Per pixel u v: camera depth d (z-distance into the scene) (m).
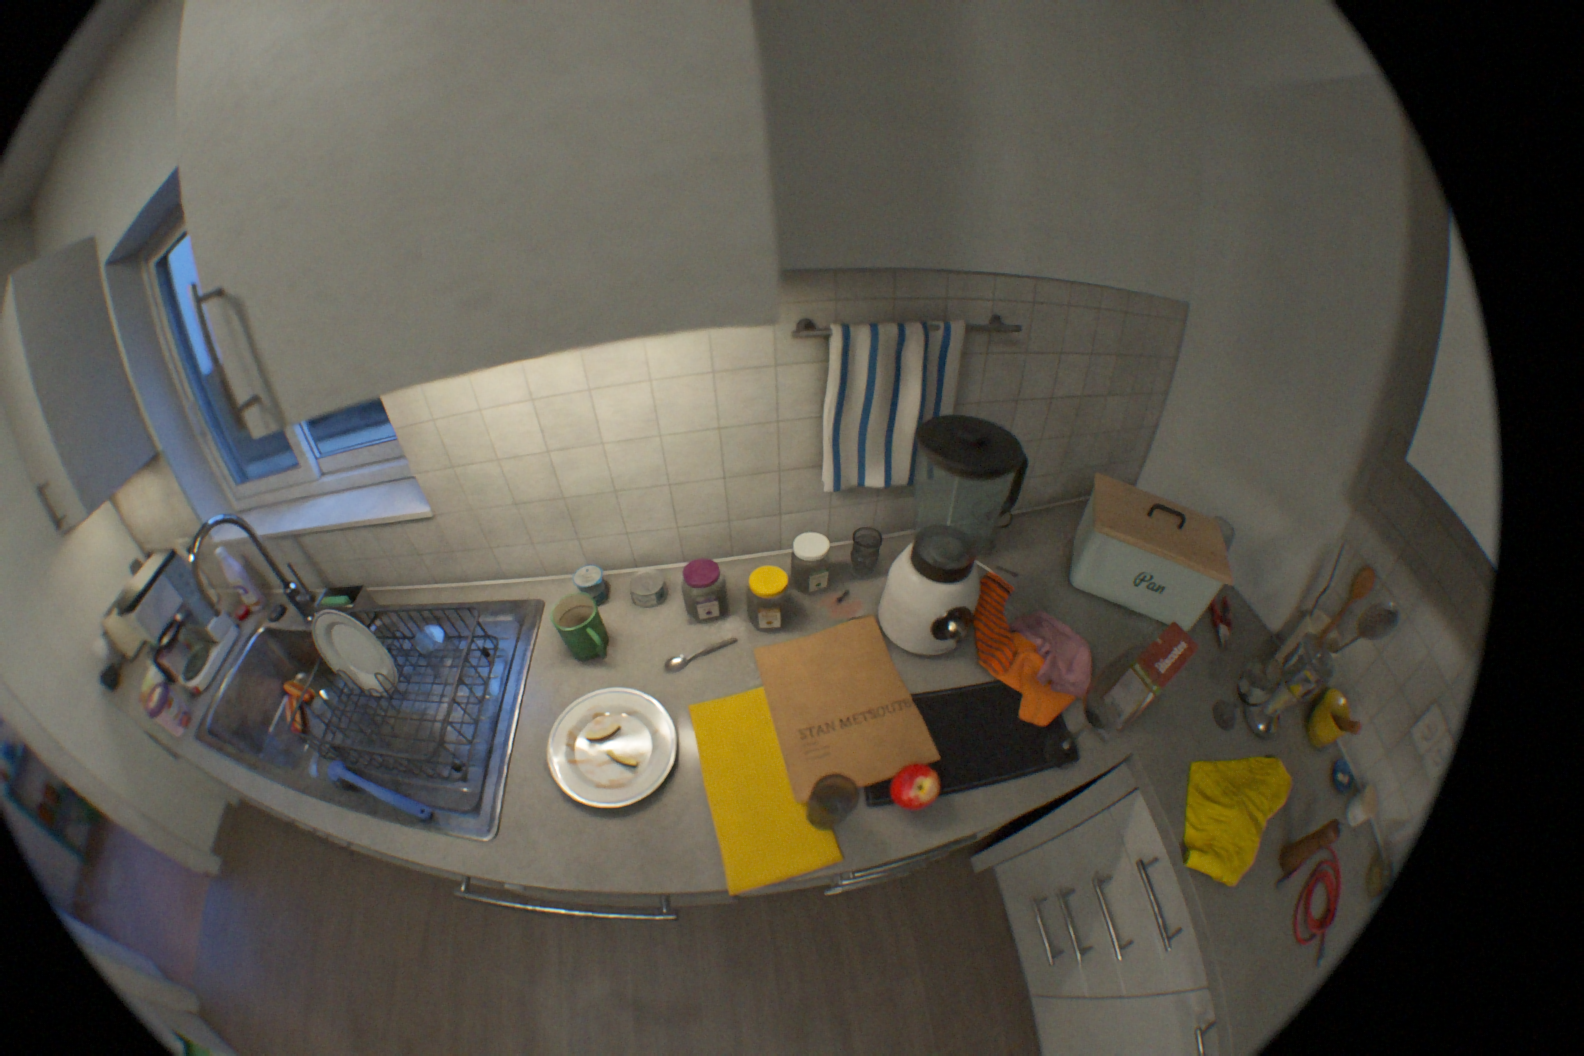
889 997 0.605
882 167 0.525
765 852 0.442
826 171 0.530
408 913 0.795
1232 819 0.213
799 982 0.699
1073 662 0.570
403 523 0.805
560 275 0.301
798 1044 0.524
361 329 0.298
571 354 0.654
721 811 0.497
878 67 0.432
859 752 0.540
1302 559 0.359
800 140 0.503
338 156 0.209
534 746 0.591
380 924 0.724
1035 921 0.536
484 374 0.655
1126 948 0.251
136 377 0.479
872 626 0.706
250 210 0.206
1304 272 0.256
